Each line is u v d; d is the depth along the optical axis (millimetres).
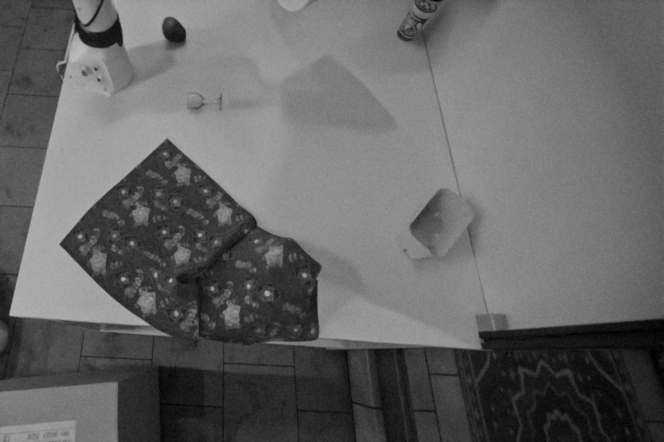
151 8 894
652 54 428
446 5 804
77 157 739
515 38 620
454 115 759
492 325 605
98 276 648
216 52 848
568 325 483
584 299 488
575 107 514
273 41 865
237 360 1320
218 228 682
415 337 628
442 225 701
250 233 677
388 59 853
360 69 840
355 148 763
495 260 636
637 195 435
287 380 1300
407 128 784
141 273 649
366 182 735
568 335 487
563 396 1140
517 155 603
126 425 616
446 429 1109
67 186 715
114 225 684
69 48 758
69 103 786
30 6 1927
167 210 697
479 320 633
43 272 653
